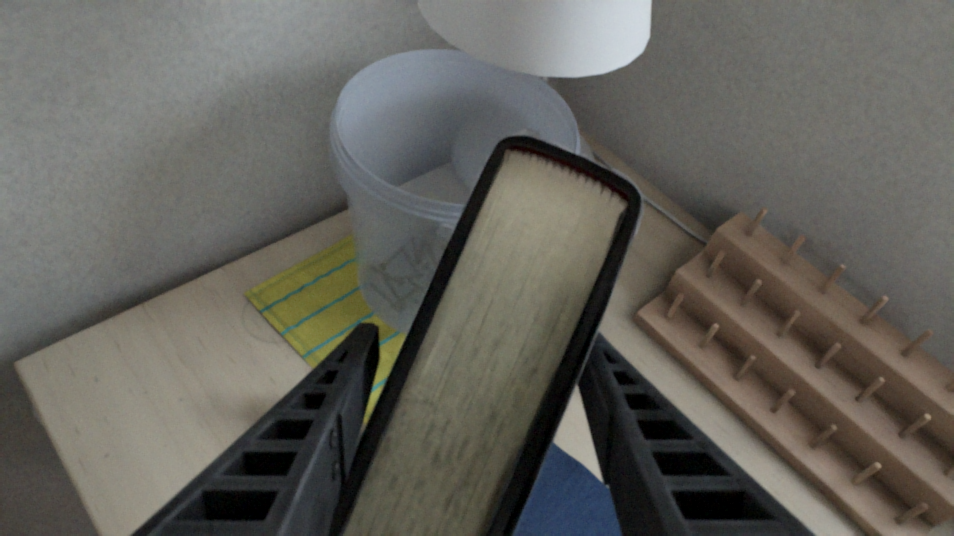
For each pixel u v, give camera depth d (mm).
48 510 786
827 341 613
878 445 567
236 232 687
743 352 638
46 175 512
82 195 543
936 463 560
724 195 775
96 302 626
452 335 149
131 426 534
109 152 534
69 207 543
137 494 502
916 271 643
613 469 124
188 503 95
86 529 864
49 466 735
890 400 590
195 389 561
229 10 521
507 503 145
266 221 706
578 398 607
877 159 625
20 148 485
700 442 113
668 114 784
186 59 525
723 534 89
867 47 589
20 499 740
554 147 146
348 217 706
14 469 702
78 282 598
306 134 662
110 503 496
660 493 98
